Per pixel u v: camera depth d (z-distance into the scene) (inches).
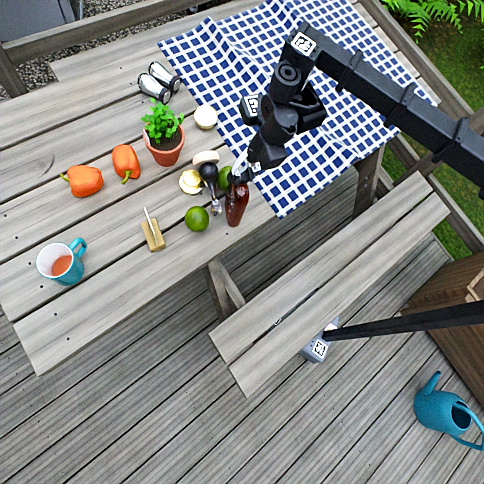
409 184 59.55
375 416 62.18
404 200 58.10
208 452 54.87
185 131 39.63
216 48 44.40
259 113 23.02
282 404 59.36
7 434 49.84
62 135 36.14
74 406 52.68
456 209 67.19
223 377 58.76
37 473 48.98
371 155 57.59
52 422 51.39
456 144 18.08
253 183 39.29
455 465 62.31
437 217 58.41
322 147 42.41
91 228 33.51
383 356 66.39
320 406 60.65
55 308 30.44
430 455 61.94
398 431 62.17
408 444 61.75
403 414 63.42
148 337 58.31
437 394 60.49
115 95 39.20
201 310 61.78
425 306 62.98
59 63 52.37
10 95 63.50
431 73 58.23
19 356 53.30
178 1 71.45
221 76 43.35
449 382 67.54
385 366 65.80
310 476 56.55
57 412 51.95
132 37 57.14
